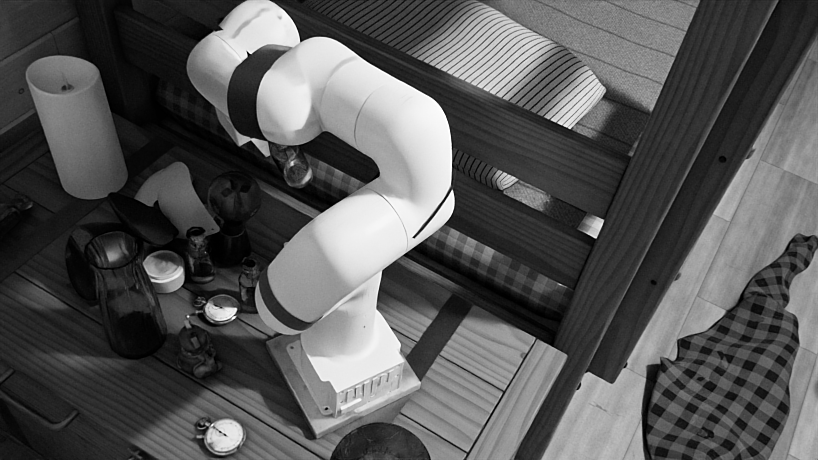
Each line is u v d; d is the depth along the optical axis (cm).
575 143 106.7
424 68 112.7
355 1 158.0
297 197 161.8
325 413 111.8
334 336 105.7
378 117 73.1
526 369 123.0
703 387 181.2
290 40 84.2
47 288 122.2
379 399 114.7
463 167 142.6
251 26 82.3
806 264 211.5
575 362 134.6
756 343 187.1
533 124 108.2
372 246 74.6
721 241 215.4
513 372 122.5
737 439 169.5
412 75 113.5
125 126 145.8
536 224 120.5
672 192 101.4
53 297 121.3
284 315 85.7
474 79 147.7
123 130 145.1
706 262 209.9
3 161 137.0
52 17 140.8
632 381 183.7
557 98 150.5
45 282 122.8
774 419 175.7
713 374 182.0
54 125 121.7
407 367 118.6
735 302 202.4
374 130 73.4
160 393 113.4
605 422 176.0
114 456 122.8
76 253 119.2
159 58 141.9
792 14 88.9
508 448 114.3
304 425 112.8
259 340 120.7
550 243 121.6
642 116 164.3
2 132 142.9
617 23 185.0
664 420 174.8
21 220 129.7
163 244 117.3
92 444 124.9
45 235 128.2
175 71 142.0
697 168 108.0
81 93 118.6
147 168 140.0
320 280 75.6
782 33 90.8
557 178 112.2
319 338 109.1
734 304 202.0
